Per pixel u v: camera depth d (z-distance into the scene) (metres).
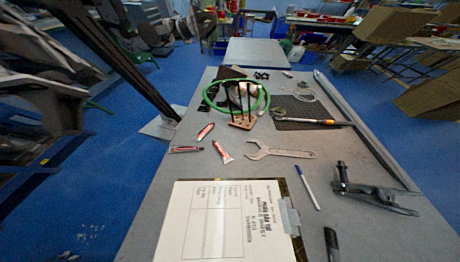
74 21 0.256
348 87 2.009
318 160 0.331
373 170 0.319
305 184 0.283
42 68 0.168
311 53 2.549
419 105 1.500
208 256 0.205
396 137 1.359
